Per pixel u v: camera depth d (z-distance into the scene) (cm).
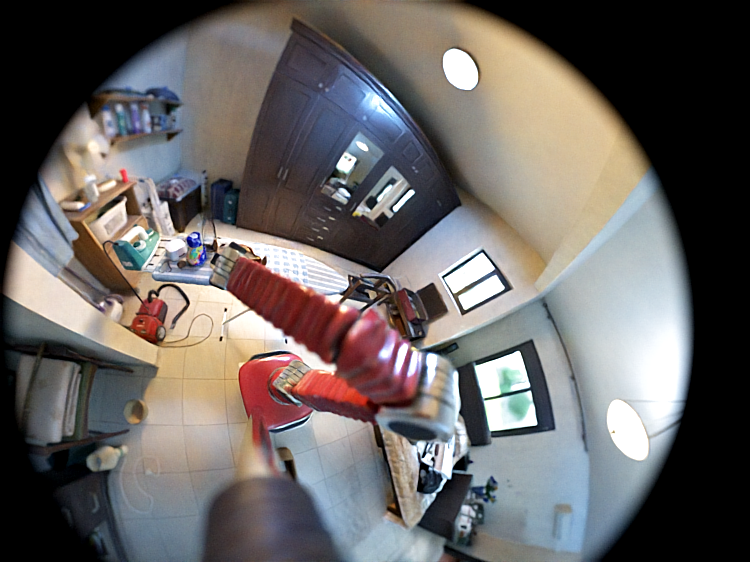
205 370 89.0
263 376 53.7
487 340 203.6
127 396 35.6
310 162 108.4
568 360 75.4
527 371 135.3
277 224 179.6
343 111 58.5
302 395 31.0
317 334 14.3
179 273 38.8
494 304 149.2
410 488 94.8
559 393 81.8
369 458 136.2
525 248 101.8
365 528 81.1
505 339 174.6
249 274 17.1
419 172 127.7
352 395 21.7
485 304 160.9
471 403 200.6
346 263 283.5
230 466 66.0
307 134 77.1
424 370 15.6
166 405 56.4
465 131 49.5
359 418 22.2
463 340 245.2
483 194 119.7
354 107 55.1
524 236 96.6
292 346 150.5
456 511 79.4
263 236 187.1
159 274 32.2
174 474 36.1
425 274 250.1
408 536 87.6
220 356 102.1
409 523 72.4
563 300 71.7
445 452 131.4
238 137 72.9
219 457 64.9
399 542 78.3
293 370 41.6
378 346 13.8
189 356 83.6
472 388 205.8
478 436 171.4
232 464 67.9
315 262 94.1
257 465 7.1
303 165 110.1
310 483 91.7
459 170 120.2
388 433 126.7
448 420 10.8
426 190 153.9
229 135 65.5
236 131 64.9
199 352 90.7
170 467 36.9
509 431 137.3
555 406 82.2
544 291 84.2
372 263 318.4
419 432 12.9
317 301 14.6
